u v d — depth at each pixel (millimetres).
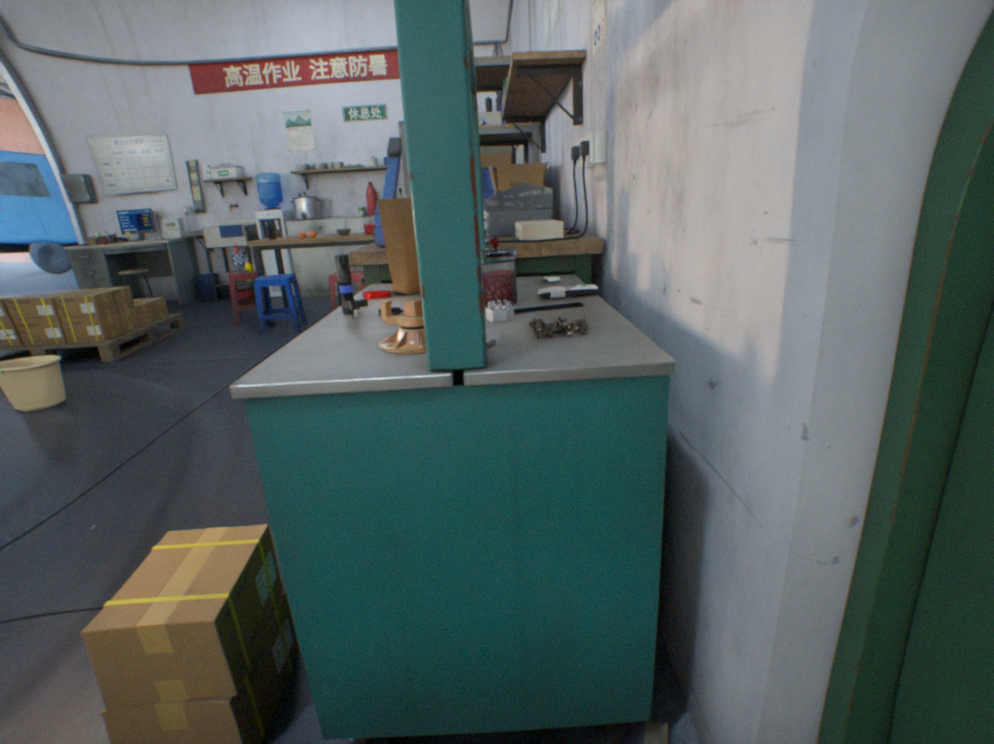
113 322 4145
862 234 550
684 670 1108
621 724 1050
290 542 816
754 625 776
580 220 2081
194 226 6506
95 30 5849
